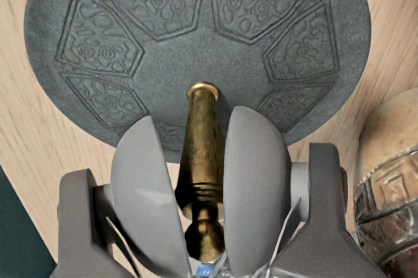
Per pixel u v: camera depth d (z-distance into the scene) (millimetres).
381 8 184
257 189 91
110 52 125
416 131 198
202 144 115
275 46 125
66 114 151
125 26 118
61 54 129
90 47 125
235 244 92
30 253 582
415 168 188
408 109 211
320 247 78
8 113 223
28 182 274
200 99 127
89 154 254
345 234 80
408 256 180
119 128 157
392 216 188
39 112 224
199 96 127
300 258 76
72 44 125
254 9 116
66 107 148
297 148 260
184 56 123
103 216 99
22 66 199
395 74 215
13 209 522
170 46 121
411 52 204
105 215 99
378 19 188
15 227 529
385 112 222
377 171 203
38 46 127
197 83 129
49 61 132
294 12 119
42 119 228
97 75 133
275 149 97
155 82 131
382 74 215
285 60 130
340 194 89
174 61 124
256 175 91
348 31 129
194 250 103
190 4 113
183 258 93
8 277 508
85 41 124
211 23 117
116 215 100
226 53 123
